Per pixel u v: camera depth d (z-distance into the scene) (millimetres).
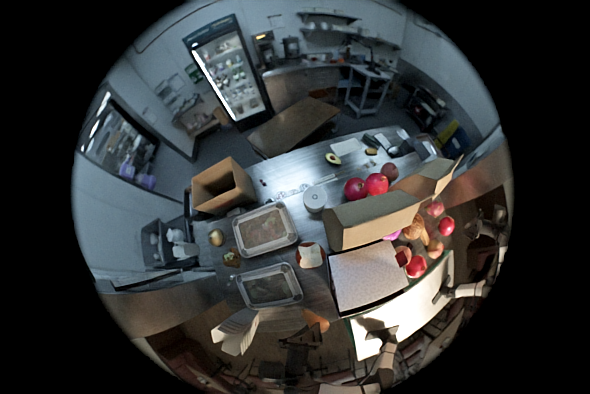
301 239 455
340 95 2016
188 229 742
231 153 2035
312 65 1292
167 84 932
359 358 213
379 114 1941
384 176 405
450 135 956
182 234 748
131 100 471
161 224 673
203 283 350
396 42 807
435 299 237
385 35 741
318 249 390
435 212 337
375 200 254
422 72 952
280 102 1792
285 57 1266
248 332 240
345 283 249
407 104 1802
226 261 438
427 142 790
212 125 2227
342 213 246
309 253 379
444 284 251
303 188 719
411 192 312
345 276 263
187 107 1387
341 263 292
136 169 2338
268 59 1151
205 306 286
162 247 589
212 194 747
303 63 1356
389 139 779
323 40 1130
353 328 321
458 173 311
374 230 217
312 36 1049
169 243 691
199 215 624
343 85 1717
